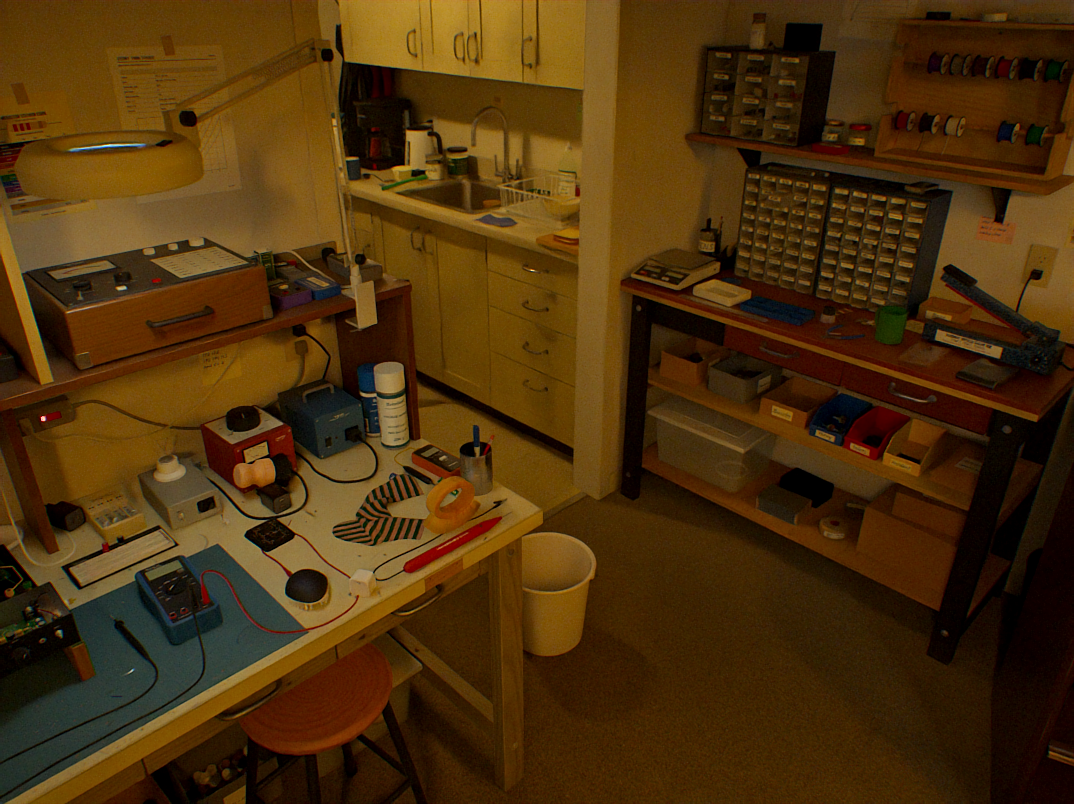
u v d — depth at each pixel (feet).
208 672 4.094
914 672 7.587
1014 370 6.732
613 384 9.490
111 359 4.415
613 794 6.439
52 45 4.576
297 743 4.824
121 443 5.609
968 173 7.054
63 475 5.403
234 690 4.041
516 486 10.363
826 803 6.374
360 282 5.384
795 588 8.634
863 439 8.160
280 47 5.485
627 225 8.748
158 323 4.450
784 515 8.963
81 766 3.610
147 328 4.494
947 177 7.078
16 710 3.878
